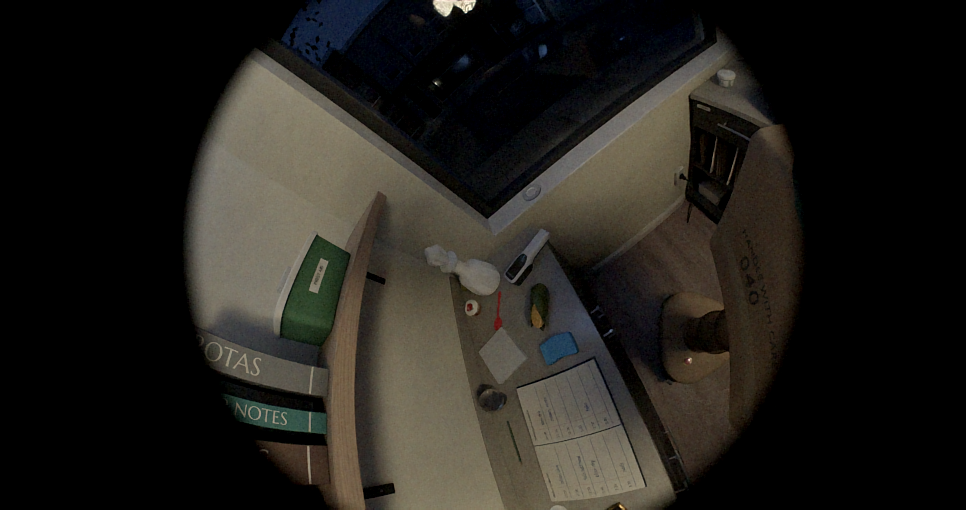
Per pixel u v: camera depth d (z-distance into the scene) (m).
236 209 0.247
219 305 0.153
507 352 0.591
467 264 0.699
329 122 0.360
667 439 0.468
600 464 0.272
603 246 1.158
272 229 0.331
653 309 1.008
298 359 0.250
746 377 0.109
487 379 0.603
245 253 0.244
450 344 0.642
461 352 0.655
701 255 0.904
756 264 0.119
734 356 0.152
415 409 0.384
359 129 0.434
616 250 1.251
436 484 0.257
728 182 0.609
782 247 0.074
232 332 0.157
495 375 0.575
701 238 0.935
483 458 0.389
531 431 0.419
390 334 0.486
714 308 0.608
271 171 0.358
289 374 0.139
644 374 0.865
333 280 0.292
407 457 0.274
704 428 0.465
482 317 0.746
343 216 0.561
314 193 0.469
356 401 0.293
